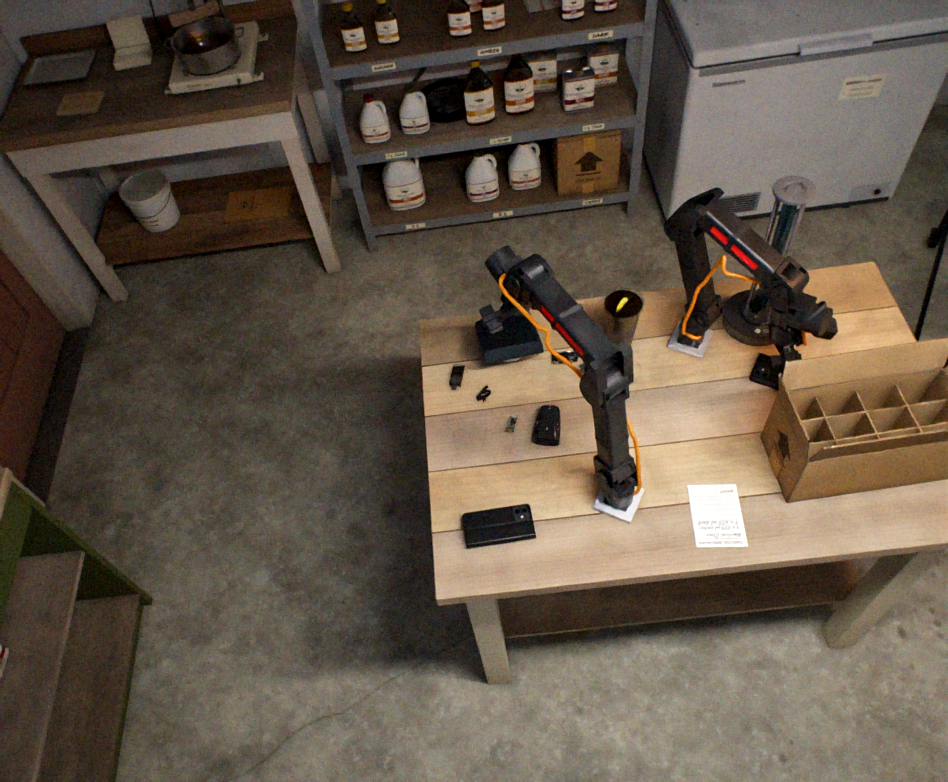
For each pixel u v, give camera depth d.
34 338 3.201
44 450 3.097
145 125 2.775
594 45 3.091
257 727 2.408
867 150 3.071
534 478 1.791
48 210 3.229
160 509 2.888
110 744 2.325
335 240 3.594
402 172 3.306
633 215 3.464
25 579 2.267
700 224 1.636
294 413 3.066
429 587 2.600
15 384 3.035
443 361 2.012
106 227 3.488
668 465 1.772
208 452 3.008
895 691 2.263
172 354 3.312
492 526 1.714
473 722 2.345
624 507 1.702
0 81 3.001
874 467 1.590
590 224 3.468
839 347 1.899
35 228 3.116
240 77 2.781
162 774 2.362
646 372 1.921
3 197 2.927
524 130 3.068
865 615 2.108
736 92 2.815
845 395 1.672
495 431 1.874
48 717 2.043
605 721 2.305
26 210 3.069
